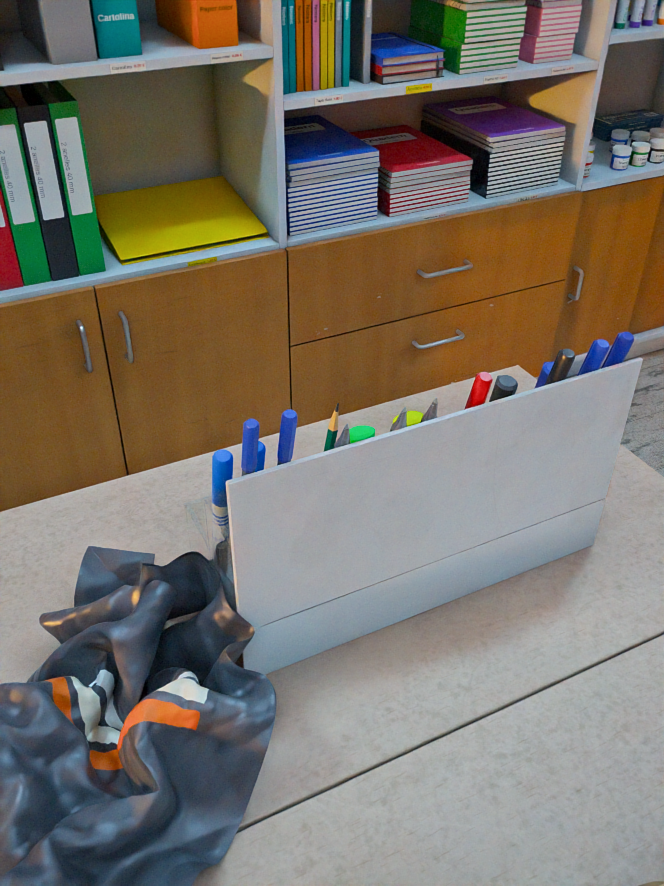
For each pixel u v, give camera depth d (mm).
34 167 1466
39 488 1780
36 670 534
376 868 466
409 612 608
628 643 594
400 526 549
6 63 1402
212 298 1720
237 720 471
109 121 1782
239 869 465
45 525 690
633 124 2319
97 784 481
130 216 1766
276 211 1711
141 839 453
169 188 1865
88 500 716
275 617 541
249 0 1554
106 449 1804
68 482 1806
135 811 443
